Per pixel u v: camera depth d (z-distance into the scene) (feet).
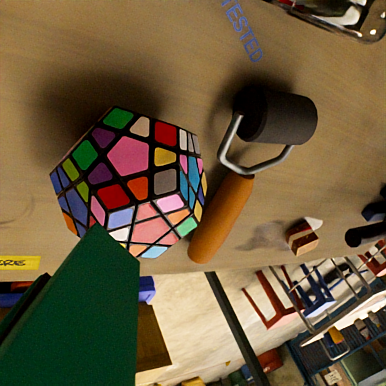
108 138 0.434
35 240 0.718
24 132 0.513
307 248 1.197
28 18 0.388
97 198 0.409
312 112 0.622
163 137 0.448
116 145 0.433
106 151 0.430
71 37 0.432
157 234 0.483
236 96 0.638
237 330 5.348
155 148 0.442
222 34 0.523
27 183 0.592
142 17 0.452
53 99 0.492
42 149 0.552
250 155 0.793
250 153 0.788
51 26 0.409
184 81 0.566
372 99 0.815
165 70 0.535
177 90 0.575
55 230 0.720
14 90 0.453
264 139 0.607
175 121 0.627
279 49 0.588
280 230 1.186
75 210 0.471
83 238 0.221
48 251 0.765
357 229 1.038
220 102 0.634
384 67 0.736
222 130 0.694
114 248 0.244
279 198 1.006
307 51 0.615
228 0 0.474
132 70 0.512
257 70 0.608
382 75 0.756
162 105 0.587
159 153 0.440
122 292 0.205
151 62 0.514
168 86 0.562
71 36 0.431
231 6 0.489
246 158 0.796
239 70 0.592
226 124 0.685
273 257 1.363
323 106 0.761
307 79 0.674
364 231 1.040
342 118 0.826
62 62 0.454
